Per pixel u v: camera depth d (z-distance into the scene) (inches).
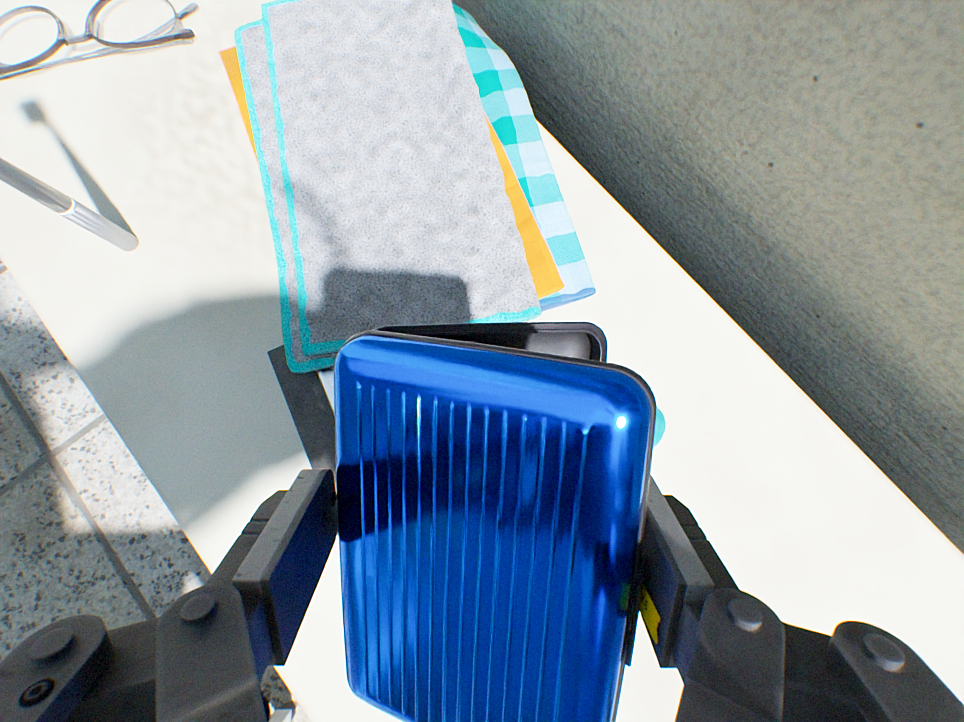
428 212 10.72
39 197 8.78
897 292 9.25
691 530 4.05
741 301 13.25
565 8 11.30
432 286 10.35
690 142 10.94
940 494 11.97
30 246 11.14
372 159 10.99
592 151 14.21
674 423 10.33
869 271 9.44
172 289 10.93
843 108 7.84
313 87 11.42
